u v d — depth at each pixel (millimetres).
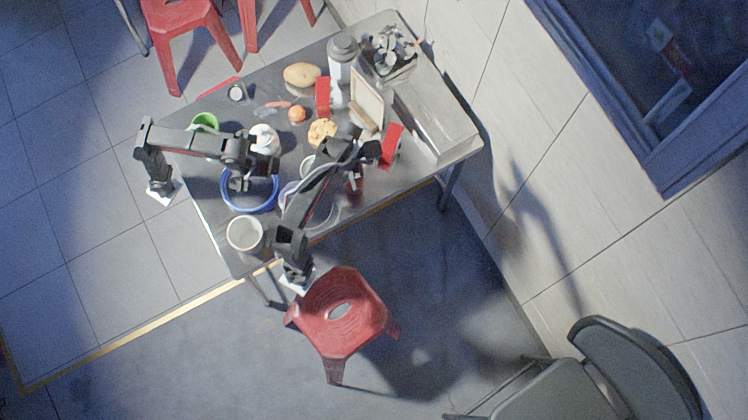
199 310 2623
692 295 1375
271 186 2008
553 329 2347
